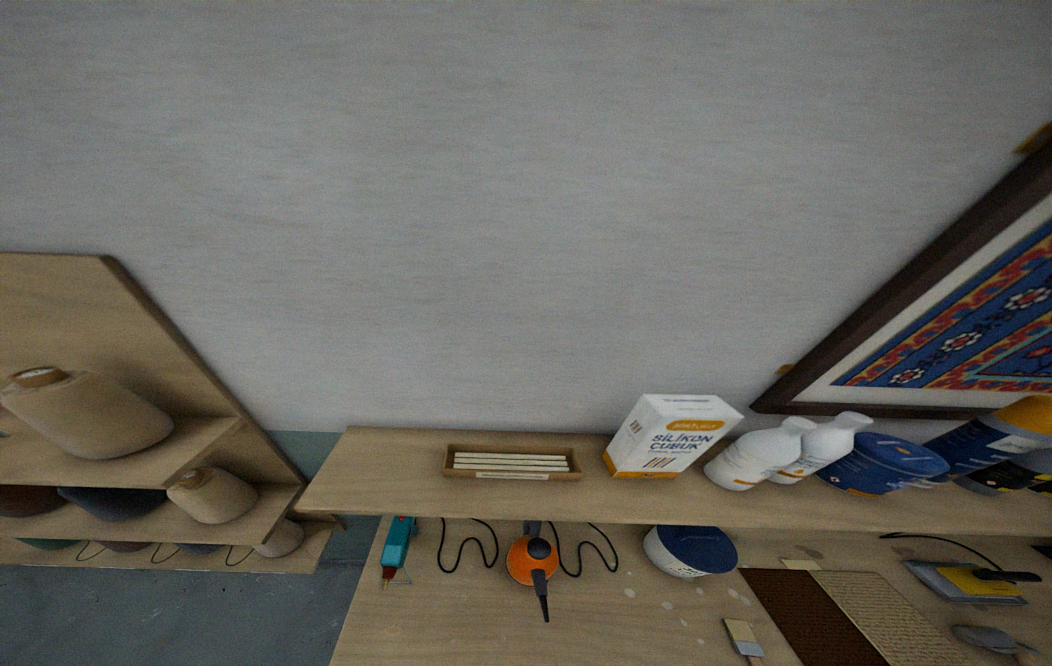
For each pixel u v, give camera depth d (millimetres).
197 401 539
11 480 430
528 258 351
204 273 374
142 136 276
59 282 370
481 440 583
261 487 771
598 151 277
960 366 446
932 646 643
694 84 243
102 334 429
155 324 414
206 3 219
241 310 413
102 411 422
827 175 286
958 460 462
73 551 888
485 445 530
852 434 427
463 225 326
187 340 454
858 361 447
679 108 254
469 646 621
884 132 262
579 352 455
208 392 519
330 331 436
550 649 621
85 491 593
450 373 494
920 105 250
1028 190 274
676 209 310
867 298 379
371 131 270
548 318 411
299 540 908
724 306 392
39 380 382
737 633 646
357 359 476
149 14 223
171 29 228
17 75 248
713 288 374
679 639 643
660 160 280
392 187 301
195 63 241
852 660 618
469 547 803
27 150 285
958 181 287
